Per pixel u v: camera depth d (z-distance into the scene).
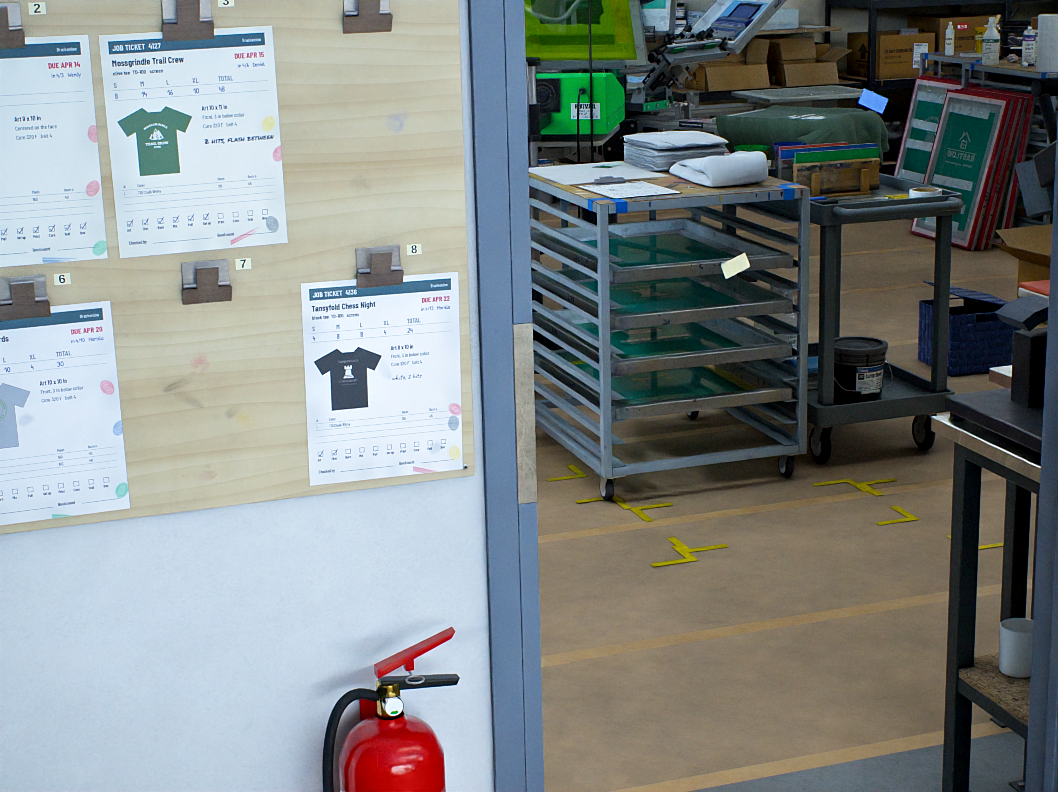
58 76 2.247
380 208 2.419
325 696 2.572
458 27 2.396
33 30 2.226
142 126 2.294
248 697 2.535
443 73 2.404
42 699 2.440
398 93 2.391
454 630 2.499
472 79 2.420
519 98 2.445
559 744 3.986
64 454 2.360
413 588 2.577
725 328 6.005
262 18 2.312
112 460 2.382
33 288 2.278
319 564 2.522
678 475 5.843
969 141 9.616
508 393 2.541
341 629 2.556
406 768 2.455
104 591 2.433
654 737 4.008
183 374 2.386
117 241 2.319
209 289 2.361
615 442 5.527
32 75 2.237
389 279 2.440
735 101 11.832
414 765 2.460
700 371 6.052
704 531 5.315
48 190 2.276
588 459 5.636
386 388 2.480
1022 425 3.281
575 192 5.533
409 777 2.455
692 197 5.402
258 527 2.481
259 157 2.351
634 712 4.135
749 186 5.561
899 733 3.996
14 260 2.282
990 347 6.965
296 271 2.403
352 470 2.492
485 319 2.504
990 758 3.870
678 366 5.528
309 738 2.579
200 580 2.472
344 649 2.564
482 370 2.521
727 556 5.107
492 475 2.562
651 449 6.130
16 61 2.228
